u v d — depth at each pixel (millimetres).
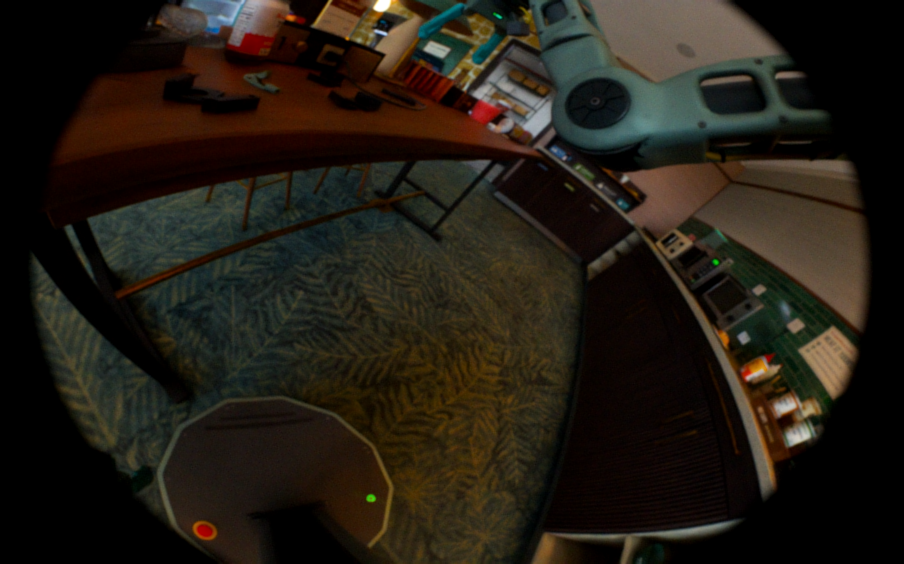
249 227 1083
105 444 246
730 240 1783
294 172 1552
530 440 1051
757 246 1422
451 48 2935
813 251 864
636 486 551
